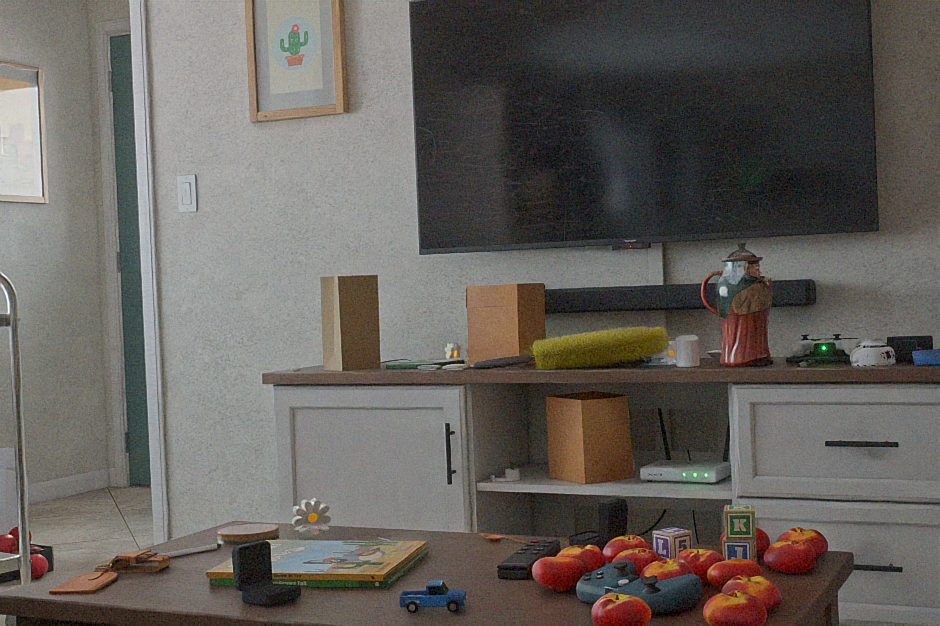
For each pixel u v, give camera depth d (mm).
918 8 3105
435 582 1595
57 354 5625
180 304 4077
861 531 2792
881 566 2736
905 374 2720
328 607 1628
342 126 3803
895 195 3142
